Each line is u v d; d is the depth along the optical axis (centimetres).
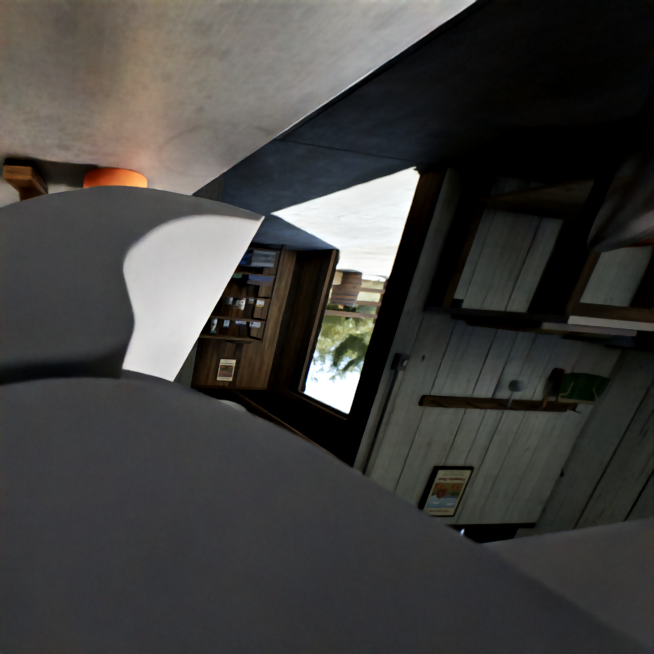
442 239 178.4
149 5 10.6
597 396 213.3
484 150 148.7
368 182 199.3
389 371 196.1
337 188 214.3
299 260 502.1
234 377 540.2
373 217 275.9
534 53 92.5
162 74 14.0
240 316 513.7
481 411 212.7
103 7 10.8
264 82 13.9
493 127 130.2
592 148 139.1
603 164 127.5
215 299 7.0
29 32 12.2
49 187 32.8
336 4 10.0
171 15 10.9
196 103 15.9
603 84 101.9
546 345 205.2
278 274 461.2
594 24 82.0
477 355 201.3
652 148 36.1
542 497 240.9
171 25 11.3
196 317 7.1
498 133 134.1
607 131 126.1
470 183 169.6
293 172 194.0
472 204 168.2
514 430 220.2
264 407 588.1
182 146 20.8
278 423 423.9
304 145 159.2
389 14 10.2
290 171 192.9
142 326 5.4
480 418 214.1
